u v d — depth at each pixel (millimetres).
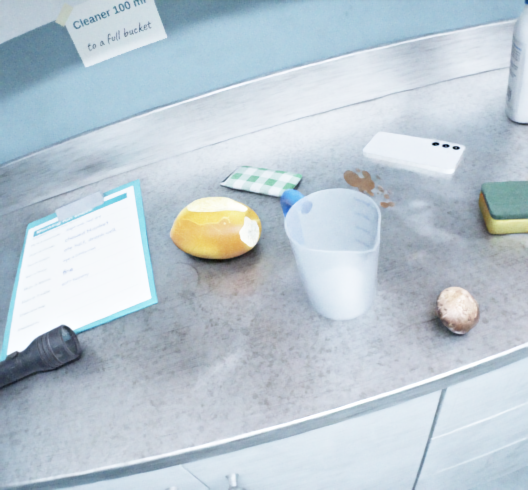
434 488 788
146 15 612
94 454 374
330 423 371
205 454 369
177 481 467
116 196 706
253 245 513
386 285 444
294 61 709
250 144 737
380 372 373
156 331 471
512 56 564
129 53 648
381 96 765
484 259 436
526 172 521
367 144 639
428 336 387
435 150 589
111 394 421
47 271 597
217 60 685
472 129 621
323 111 765
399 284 441
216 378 409
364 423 444
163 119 718
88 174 760
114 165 759
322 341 412
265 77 702
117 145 734
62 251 625
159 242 591
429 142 607
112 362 452
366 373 376
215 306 479
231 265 522
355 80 732
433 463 638
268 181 623
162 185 704
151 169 756
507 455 748
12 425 416
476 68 751
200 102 710
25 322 526
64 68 640
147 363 441
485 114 646
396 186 561
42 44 606
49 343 437
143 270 546
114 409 407
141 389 418
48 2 566
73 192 769
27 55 612
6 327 529
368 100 764
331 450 484
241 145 742
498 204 447
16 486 365
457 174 550
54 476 364
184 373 422
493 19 704
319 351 405
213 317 468
